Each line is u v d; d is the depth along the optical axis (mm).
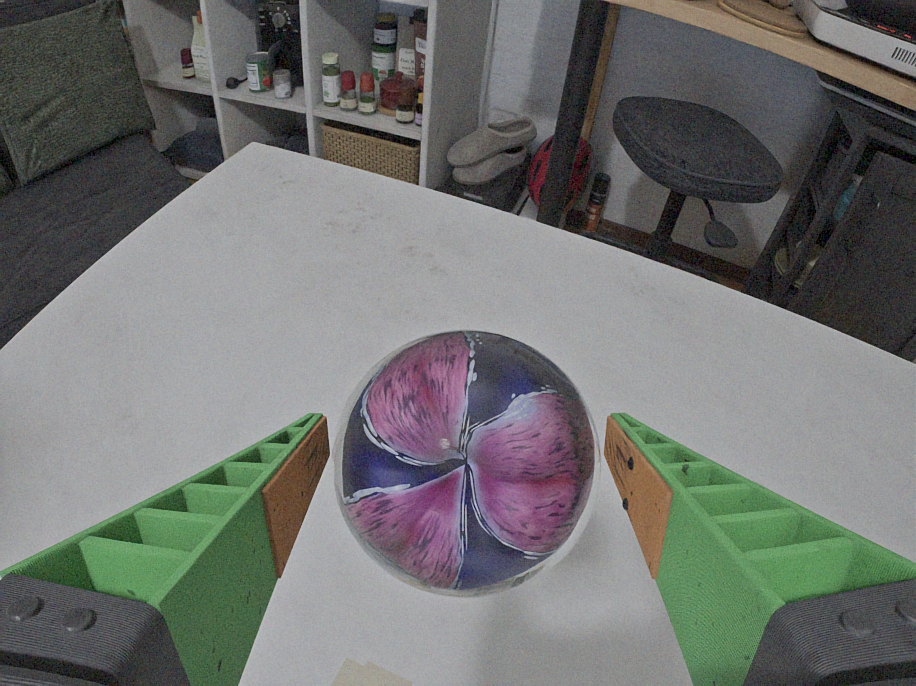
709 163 881
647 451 114
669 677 304
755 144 971
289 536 110
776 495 88
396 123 1410
